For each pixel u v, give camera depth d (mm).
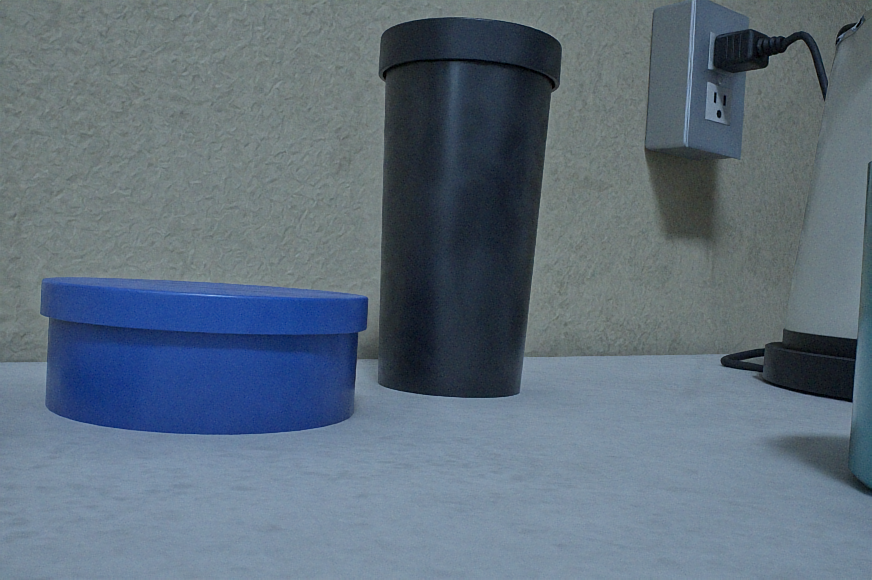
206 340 258
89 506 178
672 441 298
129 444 238
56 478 197
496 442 277
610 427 320
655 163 687
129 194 437
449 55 360
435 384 373
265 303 262
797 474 255
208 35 457
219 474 213
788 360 479
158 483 200
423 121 370
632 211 674
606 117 649
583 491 220
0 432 241
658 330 703
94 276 429
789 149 807
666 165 696
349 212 518
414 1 537
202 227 463
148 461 220
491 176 368
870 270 238
